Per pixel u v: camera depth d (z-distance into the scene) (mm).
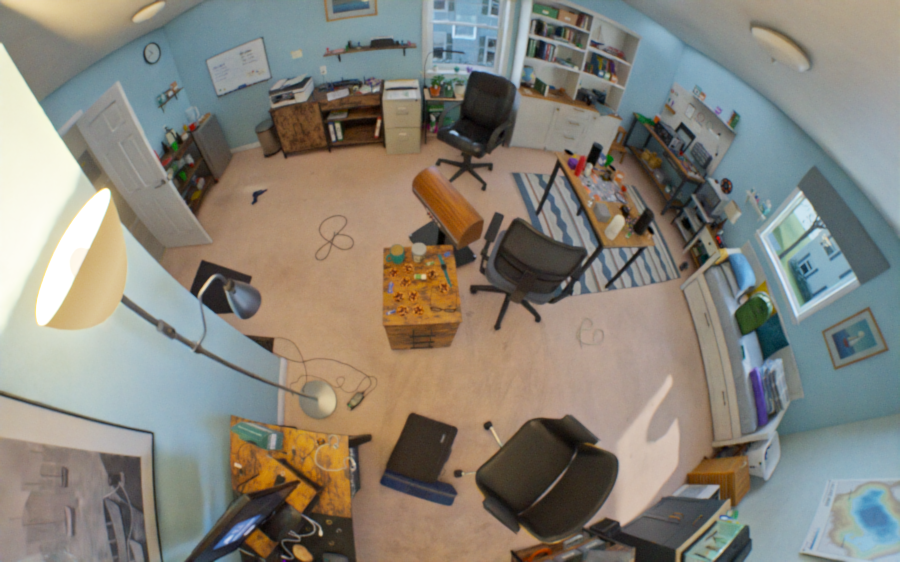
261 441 781
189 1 1046
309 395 1521
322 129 2850
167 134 2018
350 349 1888
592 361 1749
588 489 691
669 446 1141
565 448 1009
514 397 1666
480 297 2102
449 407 1656
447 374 1786
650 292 2039
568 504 692
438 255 1613
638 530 646
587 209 1617
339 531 673
